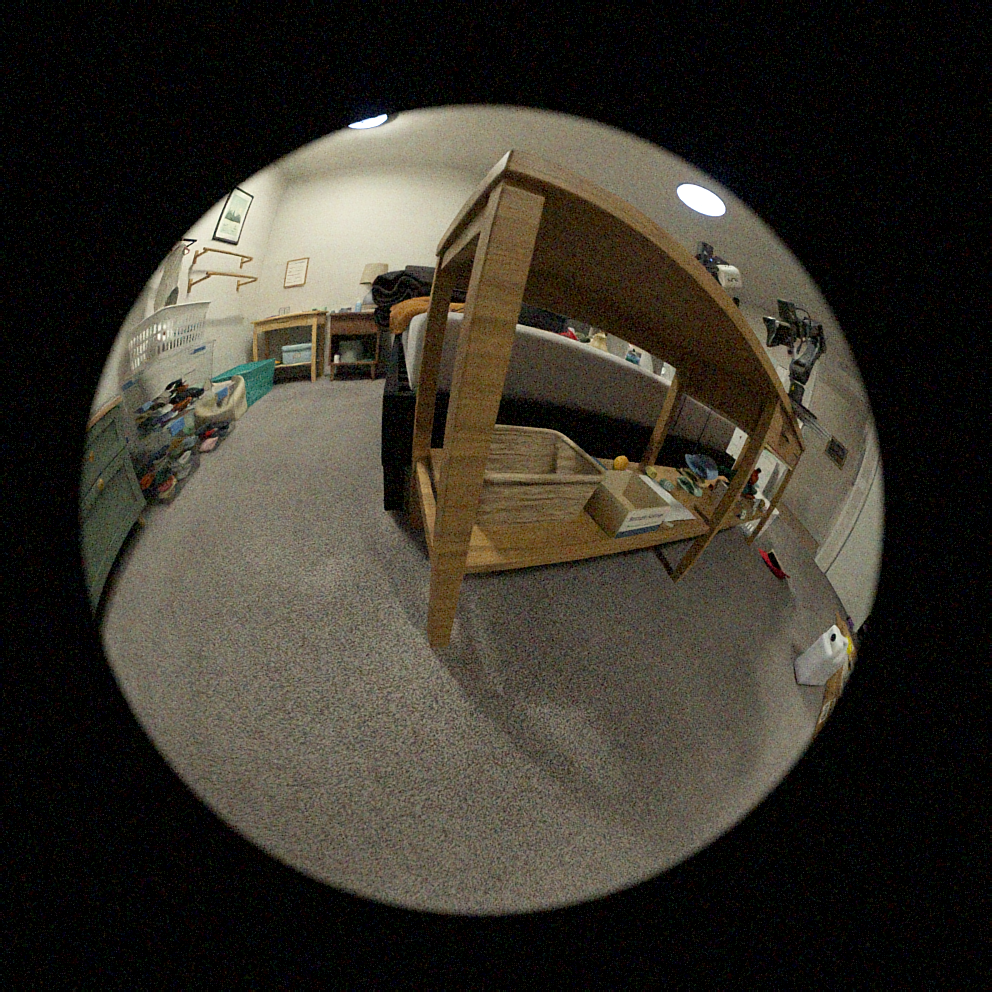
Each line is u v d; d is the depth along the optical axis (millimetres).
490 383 228
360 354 2015
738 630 621
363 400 1642
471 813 253
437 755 341
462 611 605
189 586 412
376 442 1180
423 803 257
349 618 526
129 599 242
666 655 555
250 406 1408
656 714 420
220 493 708
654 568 832
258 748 231
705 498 838
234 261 764
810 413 325
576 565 788
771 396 388
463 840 202
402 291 1328
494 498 432
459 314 602
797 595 805
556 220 169
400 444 703
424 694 435
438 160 889
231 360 1365
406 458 733
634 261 207
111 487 221
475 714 419
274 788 179
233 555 545
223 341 1151
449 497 294
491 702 444
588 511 579
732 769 222
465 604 622
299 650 431
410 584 636
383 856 141
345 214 1187
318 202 954
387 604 579
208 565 486
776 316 1191
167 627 293
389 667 463
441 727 387
